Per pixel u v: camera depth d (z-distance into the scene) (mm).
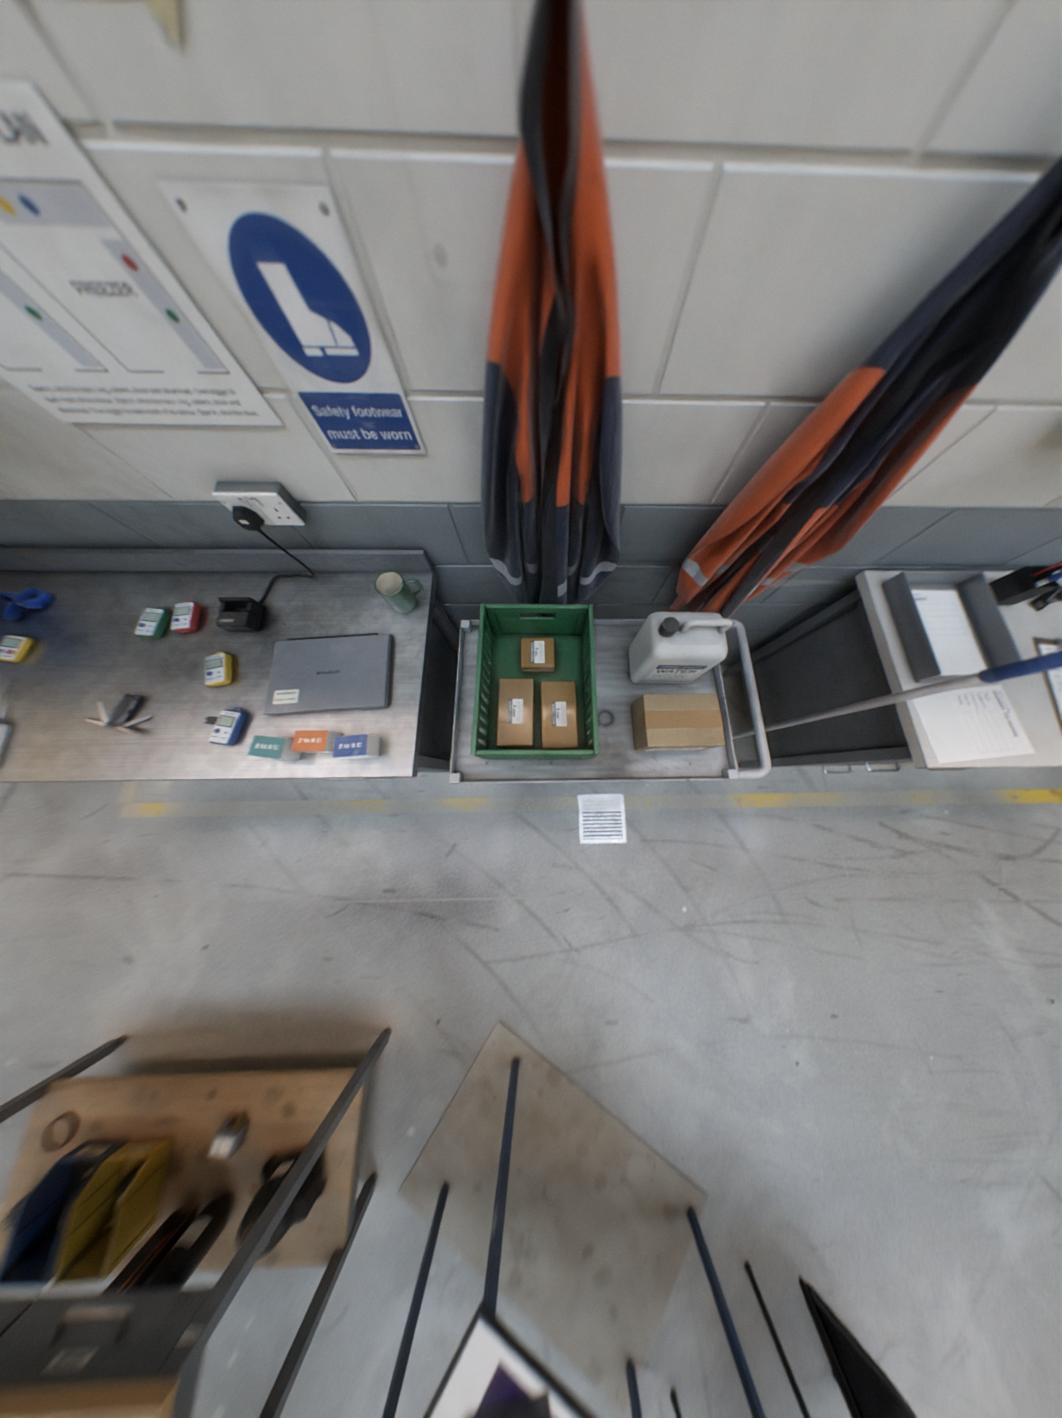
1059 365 522
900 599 946
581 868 1576
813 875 1591
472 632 957
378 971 1443
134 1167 1080
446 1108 1321
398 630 920
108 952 1440
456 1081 1345
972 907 1568
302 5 274
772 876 1585
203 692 858
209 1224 1004
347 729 840
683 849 1610
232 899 1507
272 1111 1145
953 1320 1190
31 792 1614
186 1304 658
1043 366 523
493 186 358
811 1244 1236
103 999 1393
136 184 354
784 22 283
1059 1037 1433
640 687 921
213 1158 1109
